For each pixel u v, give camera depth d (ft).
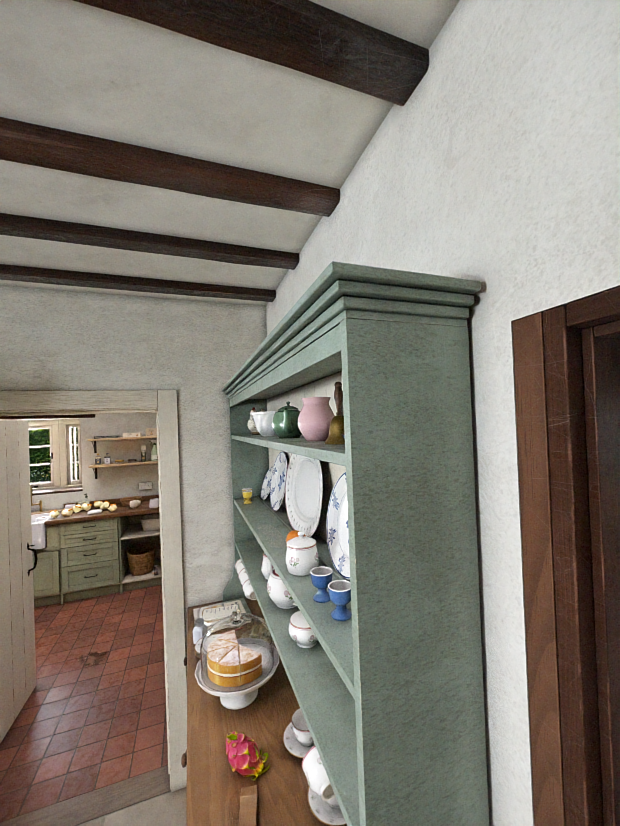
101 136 2.676
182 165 2.891
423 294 1.693
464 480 1.837
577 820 1.444
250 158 2.954
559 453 1.464
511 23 1.606
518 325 1.627
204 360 6.245
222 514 6.293
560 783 1.510
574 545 1.423
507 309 1.676
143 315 5.922
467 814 1.797
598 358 1.421
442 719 1.757
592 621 1.443
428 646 1.738
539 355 1.536
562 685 1.484
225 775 3.106
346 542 3.053
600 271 1.297
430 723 1.732
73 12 1.879
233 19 1.844
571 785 1.462
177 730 5.920
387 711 1.651
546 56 1.460
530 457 1.592
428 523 1.754
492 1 1.698
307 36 1.940
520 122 1.580
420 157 2.243
